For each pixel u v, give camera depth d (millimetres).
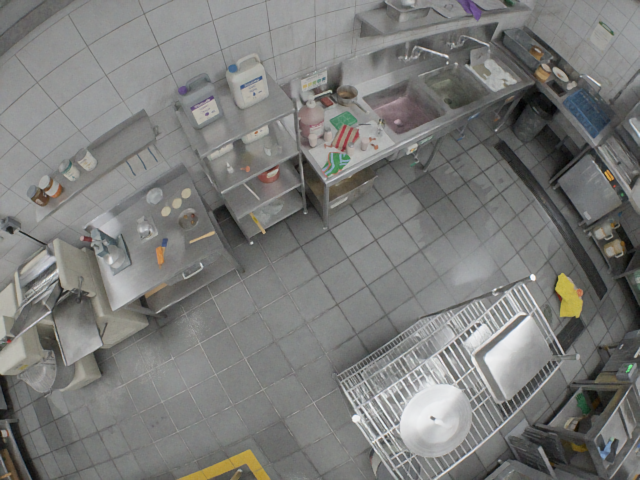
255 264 2675
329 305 2549
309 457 2107
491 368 951
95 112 1263
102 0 819
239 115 1549
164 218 1961
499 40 2607
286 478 2037
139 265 1847
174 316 2513
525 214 2822
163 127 1654
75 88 1075
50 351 1862
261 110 1557
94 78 1107
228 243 2743
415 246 2716
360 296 2571
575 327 2392
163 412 2213
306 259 2687
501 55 2524
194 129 1525
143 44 1133
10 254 1497
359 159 2024
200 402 2259
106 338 2103
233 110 1563
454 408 948
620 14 1426
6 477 1337
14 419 1946
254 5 1281
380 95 2342
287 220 2813
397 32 1570
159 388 2287
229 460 2085
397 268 2650
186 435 2150
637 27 1337
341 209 2845
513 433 2074
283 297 2575
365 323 2493
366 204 2861
